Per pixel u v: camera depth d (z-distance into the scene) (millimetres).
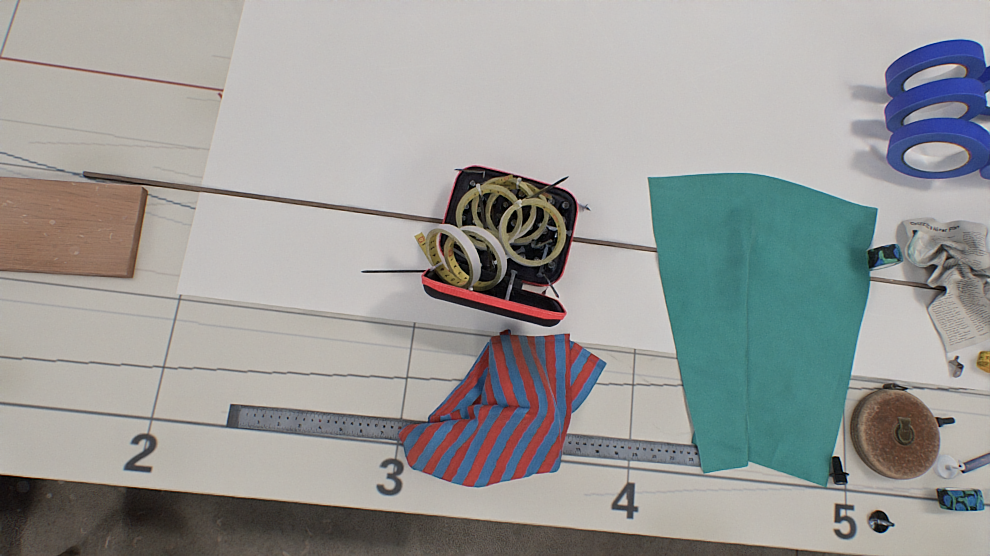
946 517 843
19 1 863
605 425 820
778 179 926
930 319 903
